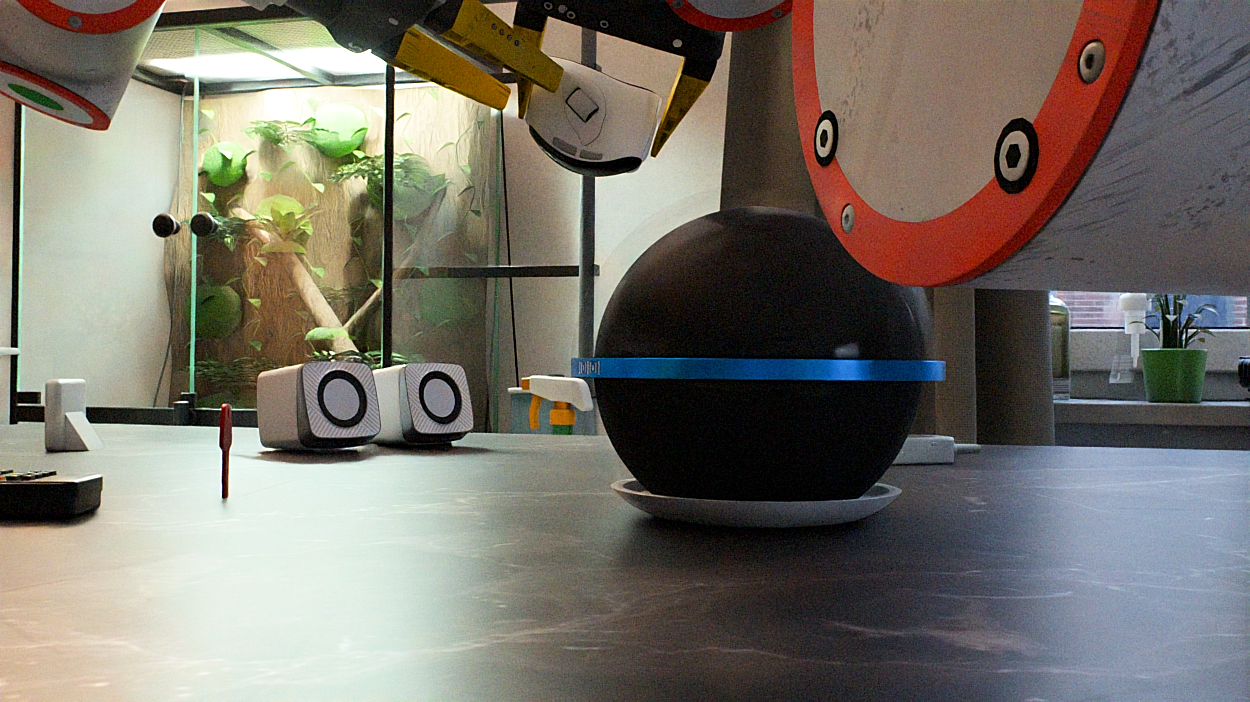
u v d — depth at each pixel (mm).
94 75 635
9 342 2304
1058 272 196
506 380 2038
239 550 525
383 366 1597
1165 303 1700
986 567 498
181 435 1371
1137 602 425
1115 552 543
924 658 339
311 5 739
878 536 588
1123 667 331
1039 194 175
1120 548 555
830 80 243
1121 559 523
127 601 410
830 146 242
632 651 344
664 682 311
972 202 192
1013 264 191
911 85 212
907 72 213
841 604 416
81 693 295
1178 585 460
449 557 511
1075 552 542
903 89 214
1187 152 171
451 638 359
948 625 384
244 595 423
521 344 2032
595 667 326
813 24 252
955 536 591
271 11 1647
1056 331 1679
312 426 1089
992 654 345
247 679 310
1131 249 189
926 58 207
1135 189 175
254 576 461
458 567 486
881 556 525
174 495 743
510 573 473
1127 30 157
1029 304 1539
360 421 1130
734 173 1639
